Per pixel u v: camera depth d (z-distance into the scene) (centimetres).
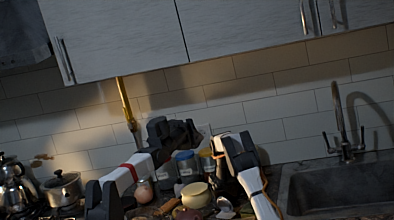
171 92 248.4
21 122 267.8
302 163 241.3
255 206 171.7
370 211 194.0
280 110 241.4
